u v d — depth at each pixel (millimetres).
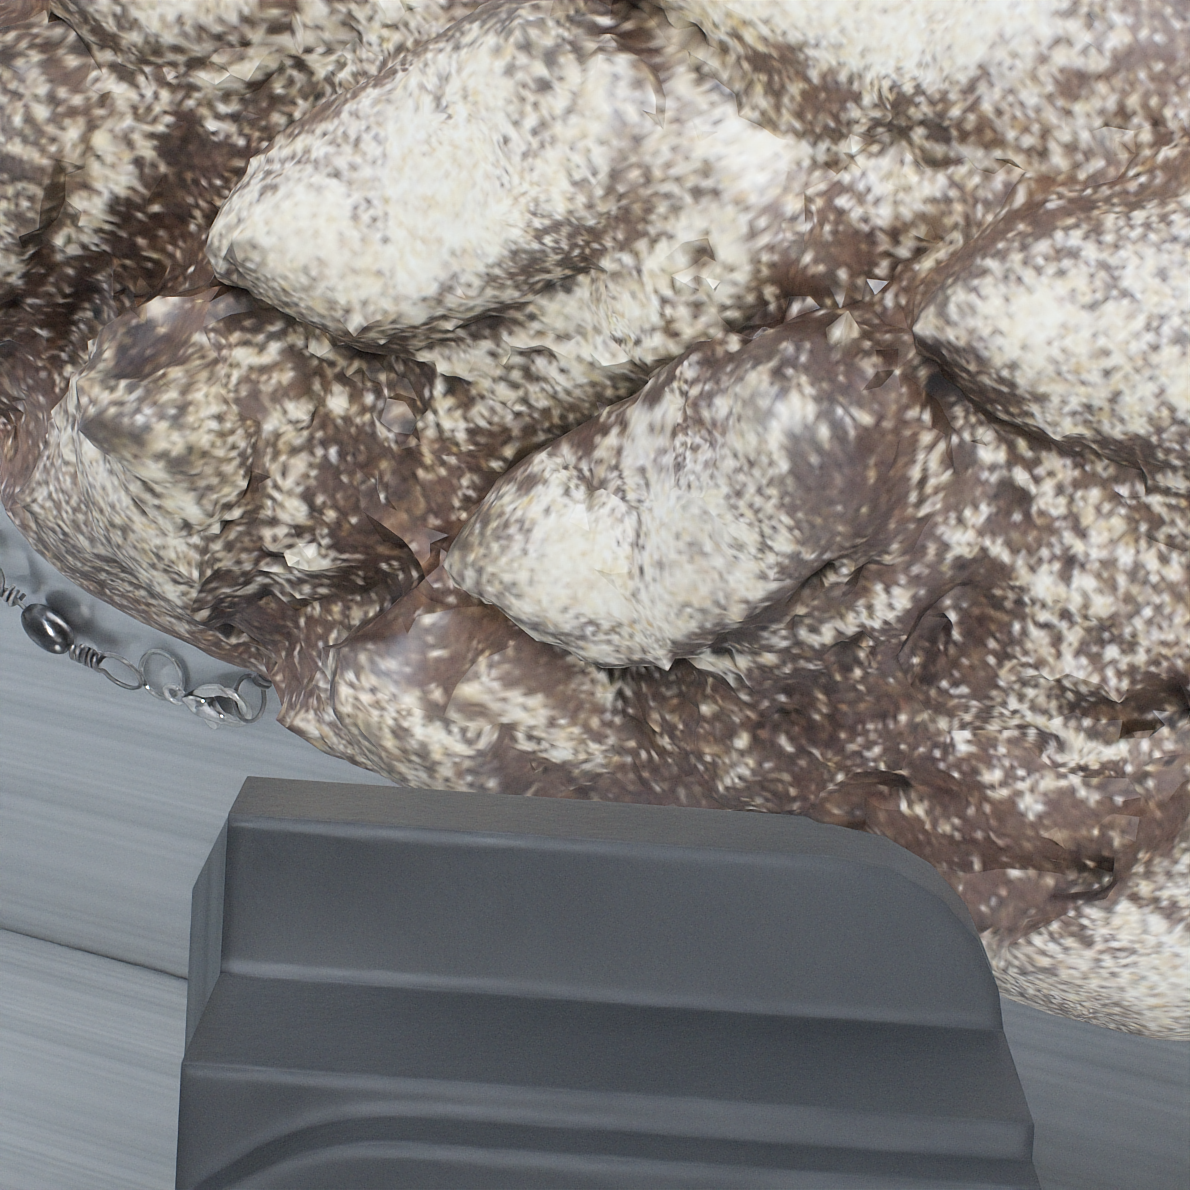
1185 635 218
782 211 221
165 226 250
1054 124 214
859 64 216
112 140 246
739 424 215
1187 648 218
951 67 214
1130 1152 353
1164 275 207
